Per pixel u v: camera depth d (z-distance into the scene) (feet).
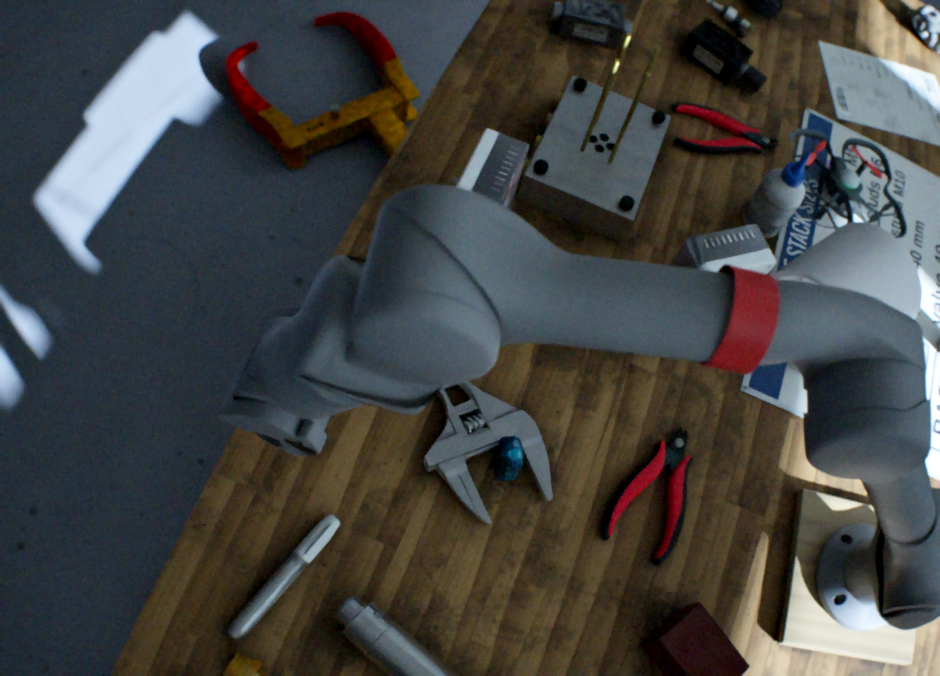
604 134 2.916
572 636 2.326
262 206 6.068
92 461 5.112
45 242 5.719
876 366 1.239
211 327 5.618
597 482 2.533
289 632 2.230
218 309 5.680
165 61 6.558
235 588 2.260
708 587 2.433
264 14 6.901
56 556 4.815
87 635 4.642
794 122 3.295
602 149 2.886
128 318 5.562
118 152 6.121
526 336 1.211
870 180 3.216
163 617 2.193
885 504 1.599
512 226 1.201
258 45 6.736
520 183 2.960
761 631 2.390
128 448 5.185
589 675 2.282
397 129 6.237
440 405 2.574
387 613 2.290
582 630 2.336
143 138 6.202
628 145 2.912
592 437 2.592
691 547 2.480
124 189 5.988
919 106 3.491
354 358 1.305
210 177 6.120
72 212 5.851
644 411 2.651
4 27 6.568
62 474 5.043
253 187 6.128
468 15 7.167
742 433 2.663
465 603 2.331
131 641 2.149
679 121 3.194
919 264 3.068
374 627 2.153
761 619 2.407
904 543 1.822
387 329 1.143
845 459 1.271
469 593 2.344
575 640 2.321
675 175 3.073
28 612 4.632
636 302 1.153
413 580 2.340
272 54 6.708
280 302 5.762
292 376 1.539
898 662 2.352
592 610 2.365
